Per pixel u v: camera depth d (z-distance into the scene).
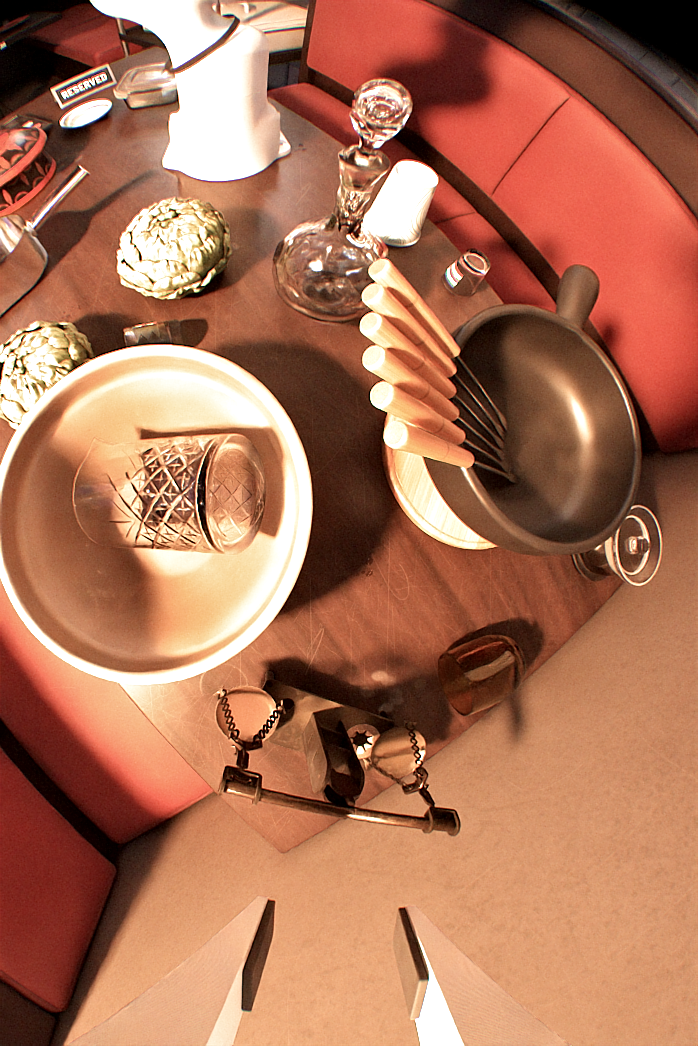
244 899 0.454
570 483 0.366
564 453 0.366
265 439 0.337
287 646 0.455
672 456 0.667
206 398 0.335
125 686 0.442
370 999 0.239
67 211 0.336
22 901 0.429
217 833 0.649
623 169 0.273
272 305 0.398
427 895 0.318
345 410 0.425
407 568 0.457
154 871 0.636
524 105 0.284
